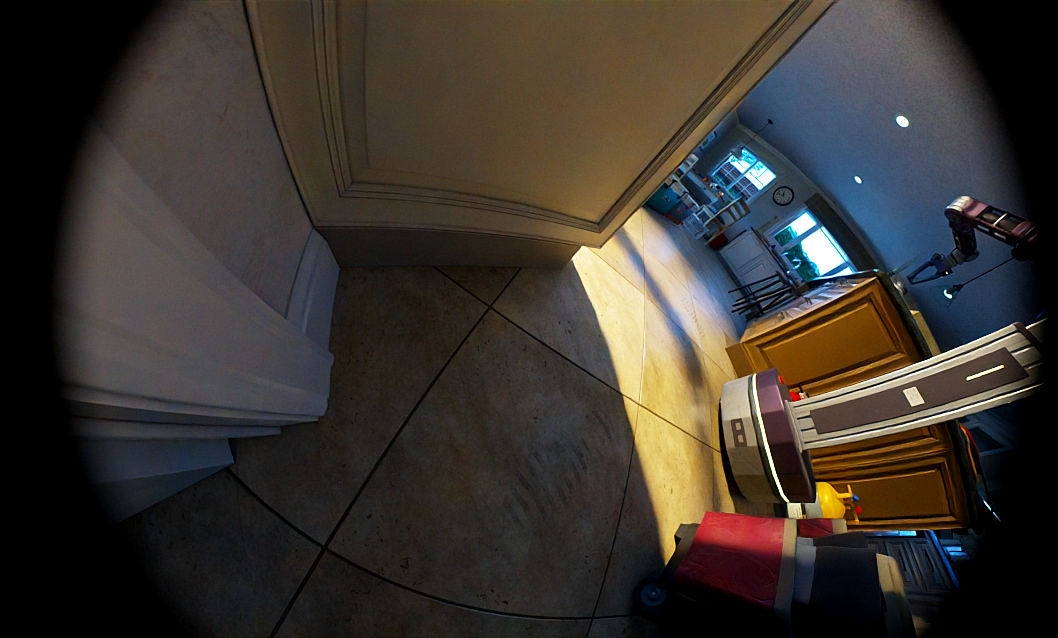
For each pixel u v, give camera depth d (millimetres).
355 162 174
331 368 216
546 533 236
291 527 101
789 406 434
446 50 116
